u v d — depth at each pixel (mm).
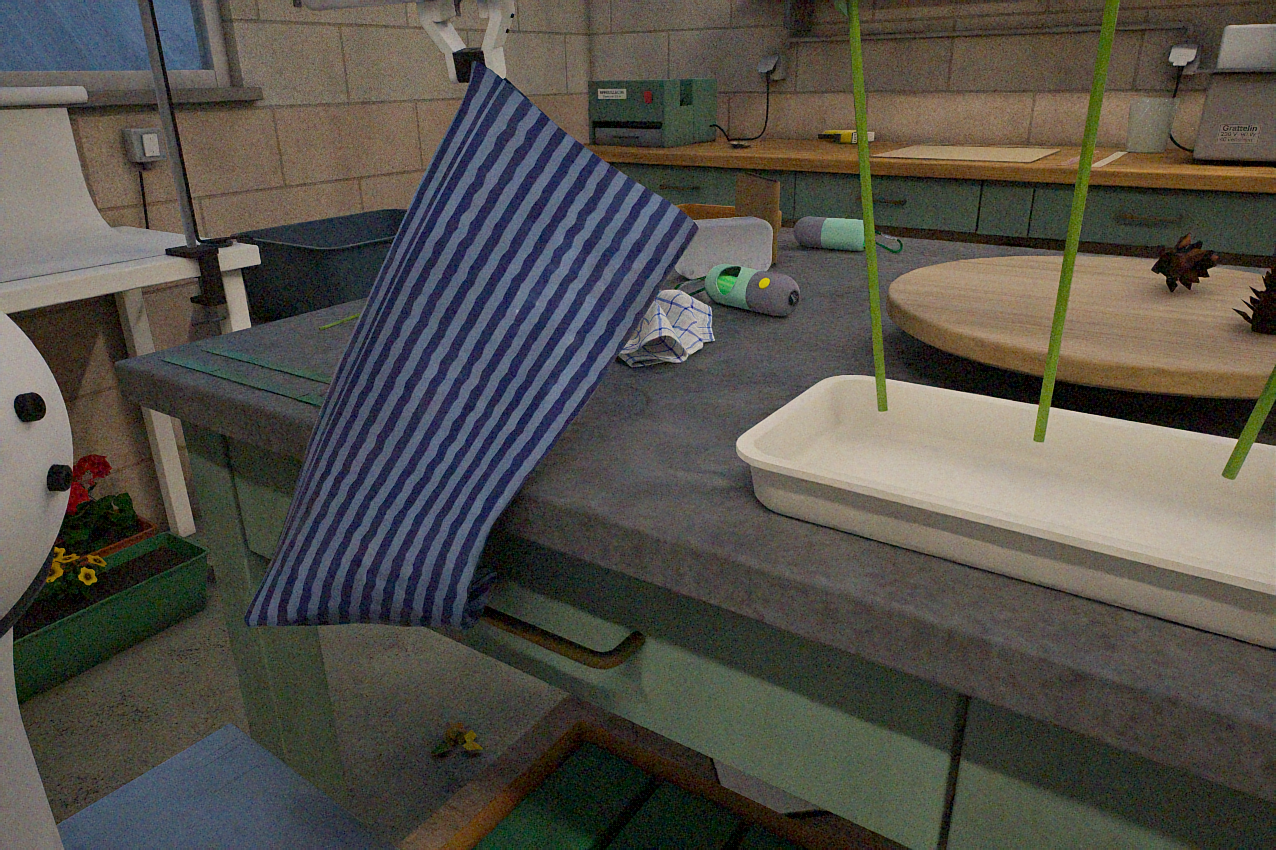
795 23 2788
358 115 2596
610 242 531
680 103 2875
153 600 1882
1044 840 419
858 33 426
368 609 525
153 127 2126
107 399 2163
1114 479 486
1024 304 660
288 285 2196
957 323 614
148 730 1634
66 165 1960
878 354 471
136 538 2042
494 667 1791
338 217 2522
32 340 2001
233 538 780
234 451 740
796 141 2930
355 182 2634
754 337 775
